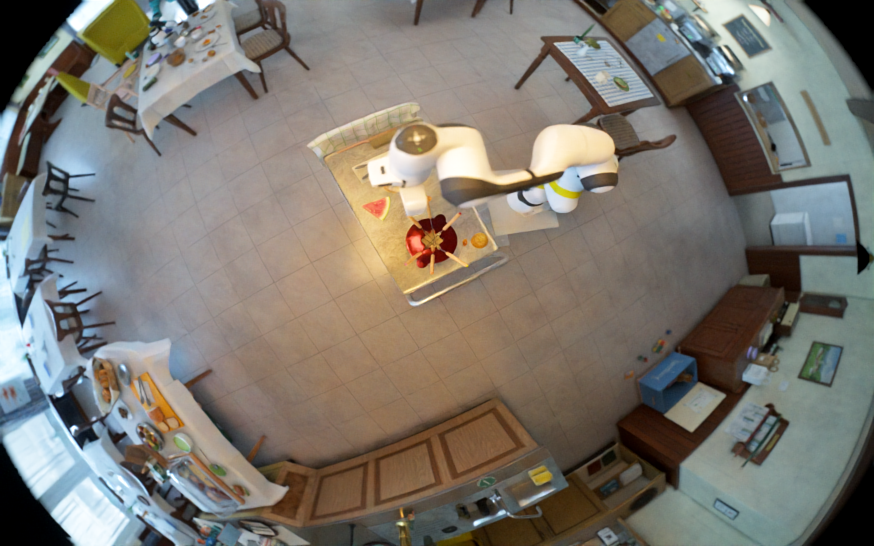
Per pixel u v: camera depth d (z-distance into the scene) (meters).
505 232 1.313
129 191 1.576
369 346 2.065
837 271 1.243
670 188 2.480
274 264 1.914
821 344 1.187
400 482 1.528
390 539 1.259
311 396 2.009
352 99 1.914
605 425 2.513
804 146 1.162
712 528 0.888
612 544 1.371
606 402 2.480
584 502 1.888
